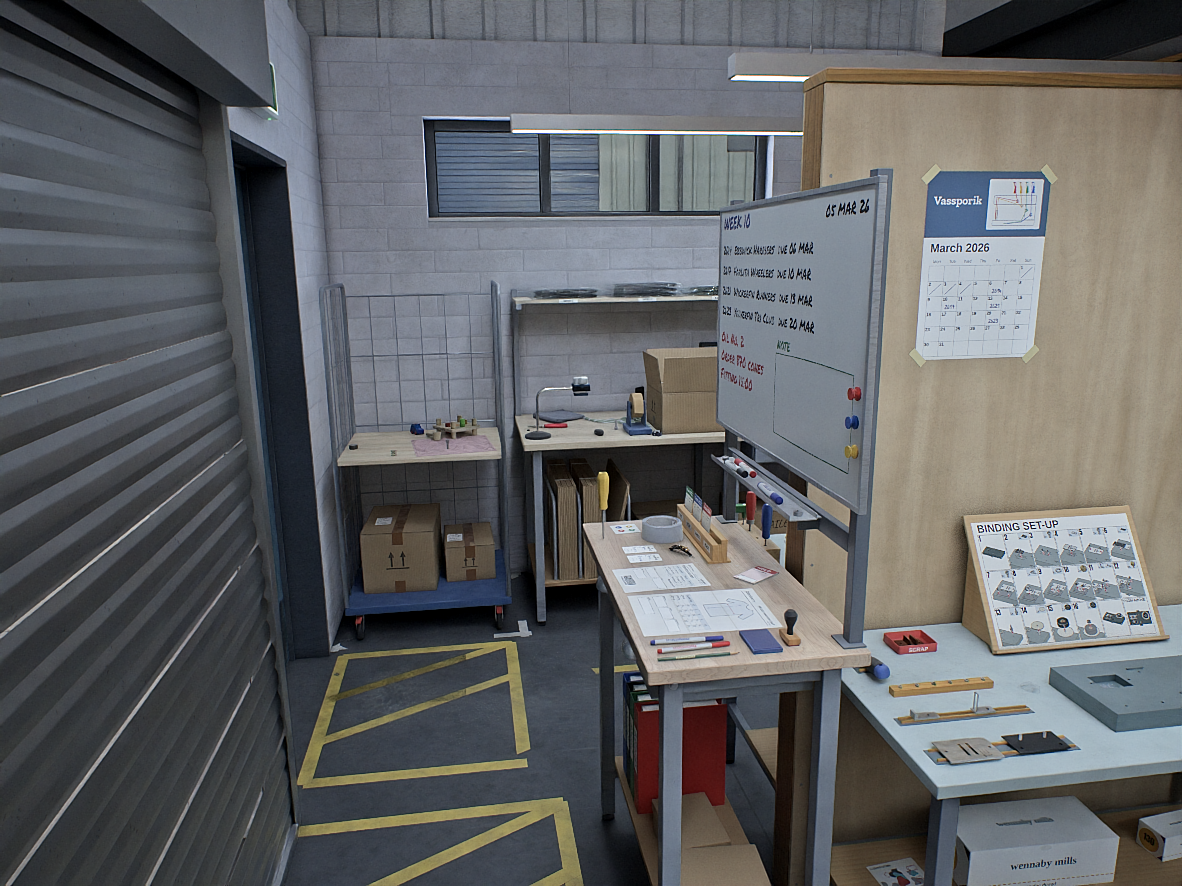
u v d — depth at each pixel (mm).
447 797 2679
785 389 1875
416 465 4376
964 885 1918
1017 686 1767
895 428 1942
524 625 3926
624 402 4471
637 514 4226
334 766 2852
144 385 1615
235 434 2217
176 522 1727
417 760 2879
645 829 2223
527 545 4467
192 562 1822
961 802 2207
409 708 3212
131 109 1658
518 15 4032
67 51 1408
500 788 2721
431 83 3986
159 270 1754
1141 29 3190
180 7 1435
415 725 3096
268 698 2329
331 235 4067
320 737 3025
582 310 4331
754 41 4224
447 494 4435
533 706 3217
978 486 2008
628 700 2347
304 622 3595
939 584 2051
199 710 1797
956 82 1783
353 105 3955
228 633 2018
